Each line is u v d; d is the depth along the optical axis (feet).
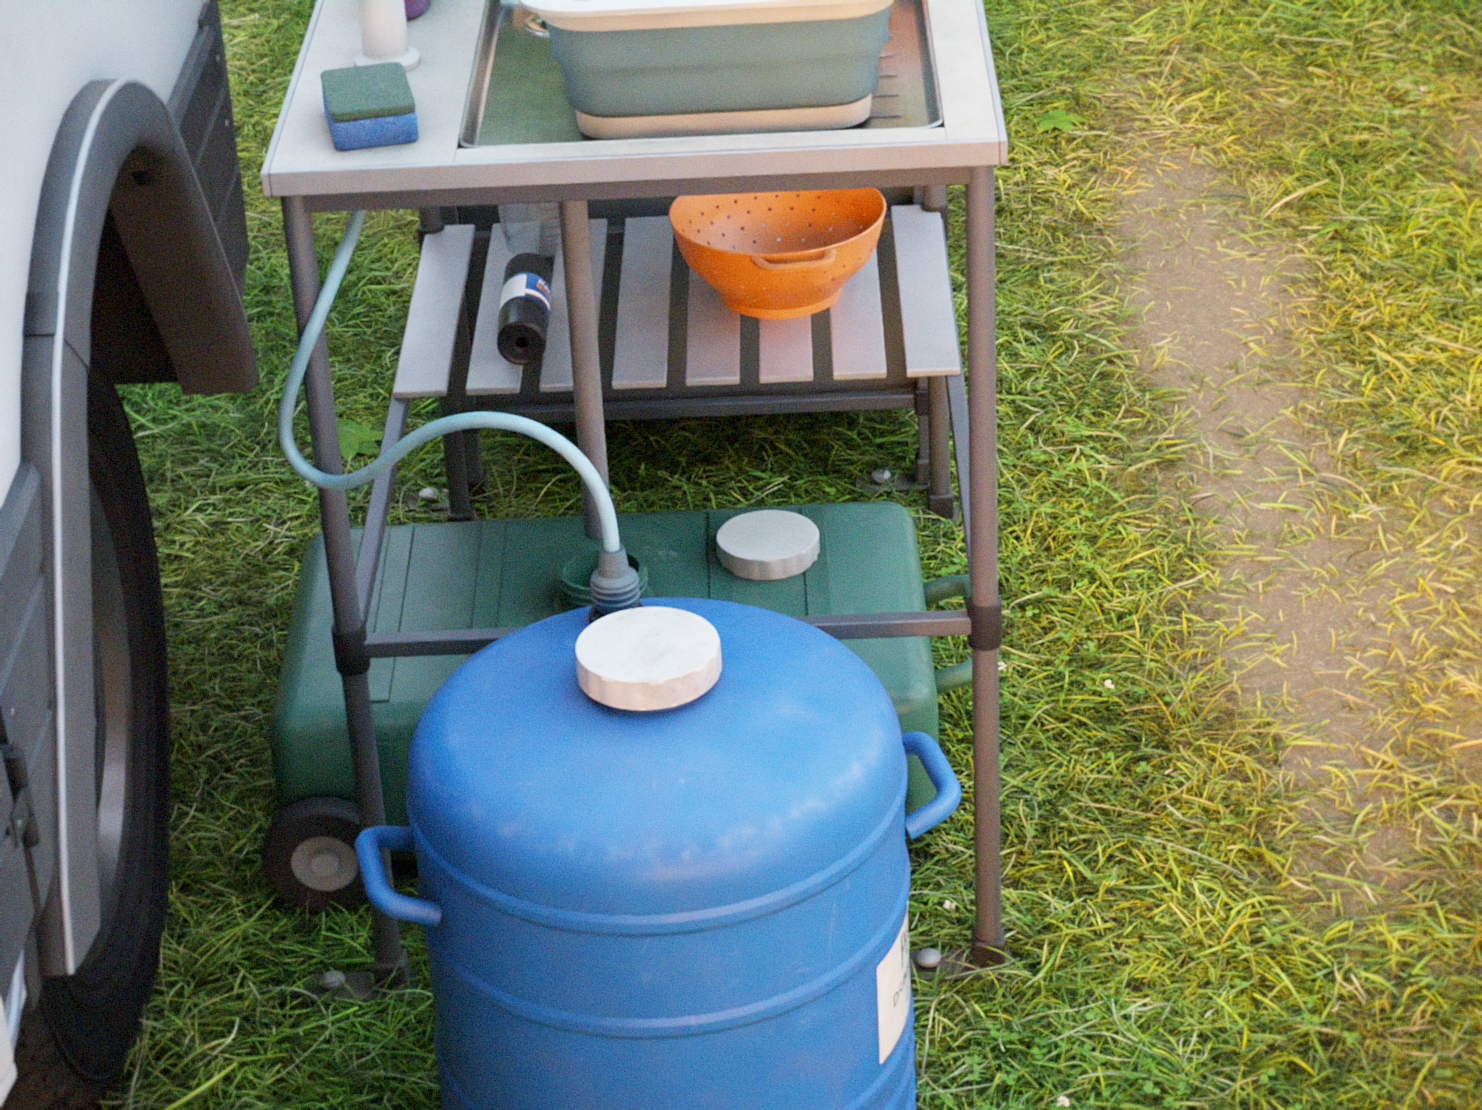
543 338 9.998
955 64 8.385
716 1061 7.587
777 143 7.985
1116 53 15.340
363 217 8.264
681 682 7.582
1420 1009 8.919
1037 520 11.400
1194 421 12.066
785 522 10.136
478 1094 7.903
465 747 7.655
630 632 7.755
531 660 7.938
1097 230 13.592
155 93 8.582
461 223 11.292
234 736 10.409
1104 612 10.911
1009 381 12.432
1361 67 14.967
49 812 7.206
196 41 9.619
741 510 10.372
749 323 11.483
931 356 9.964
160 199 8.817
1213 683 10.489
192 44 9.596
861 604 9.820
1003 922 9.350
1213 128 14.494
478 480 11.717
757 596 9.892
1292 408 12.118
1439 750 10.097
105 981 8.818
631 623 7.791
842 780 7.522
